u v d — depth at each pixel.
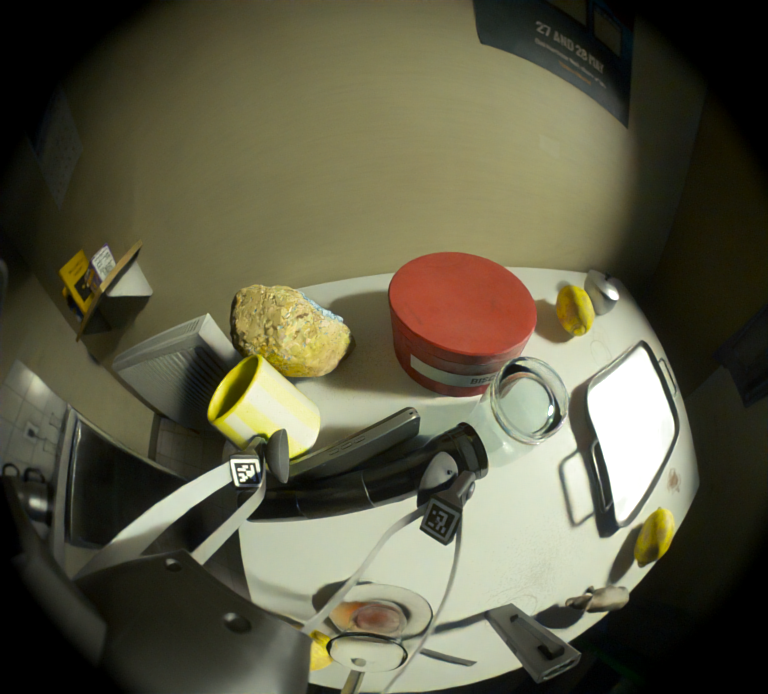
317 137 0.201
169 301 0.371
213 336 0.398
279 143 0.193
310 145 0.210
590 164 0.161
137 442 0.711
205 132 0.114
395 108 0.169
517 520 0.161
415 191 0.294
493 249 0.383
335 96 0.141
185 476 0.780
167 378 0.456
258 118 0.140
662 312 0.319
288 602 0.110
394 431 0.190
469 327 0.208
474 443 0.170
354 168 0.255
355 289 0.389
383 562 0.156
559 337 0.290
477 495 0.190
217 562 0.510
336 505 0.165
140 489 0.367
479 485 0.196
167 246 0.261
